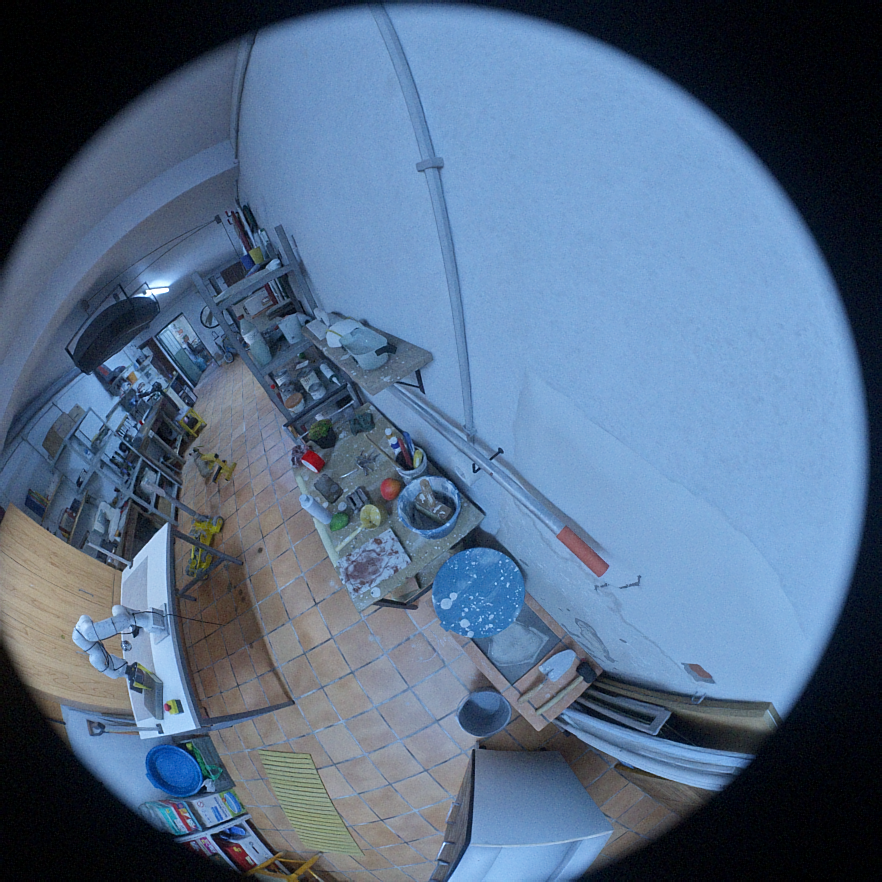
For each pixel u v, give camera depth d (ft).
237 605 4.761
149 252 2.931
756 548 0.256
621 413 0.661
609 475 0.803
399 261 1.128
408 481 2.745
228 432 9.867
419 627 3.994
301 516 6.100
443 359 1.473
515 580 2.241
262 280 2.262
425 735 2.606
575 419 0.851
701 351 0.314
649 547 0.732
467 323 1.076
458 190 0.558
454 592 2.319
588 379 0.714
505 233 0.584
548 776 1.128
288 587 4.931
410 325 1.523
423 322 1.377
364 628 4.142
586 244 0.414
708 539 0.441
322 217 1.345
